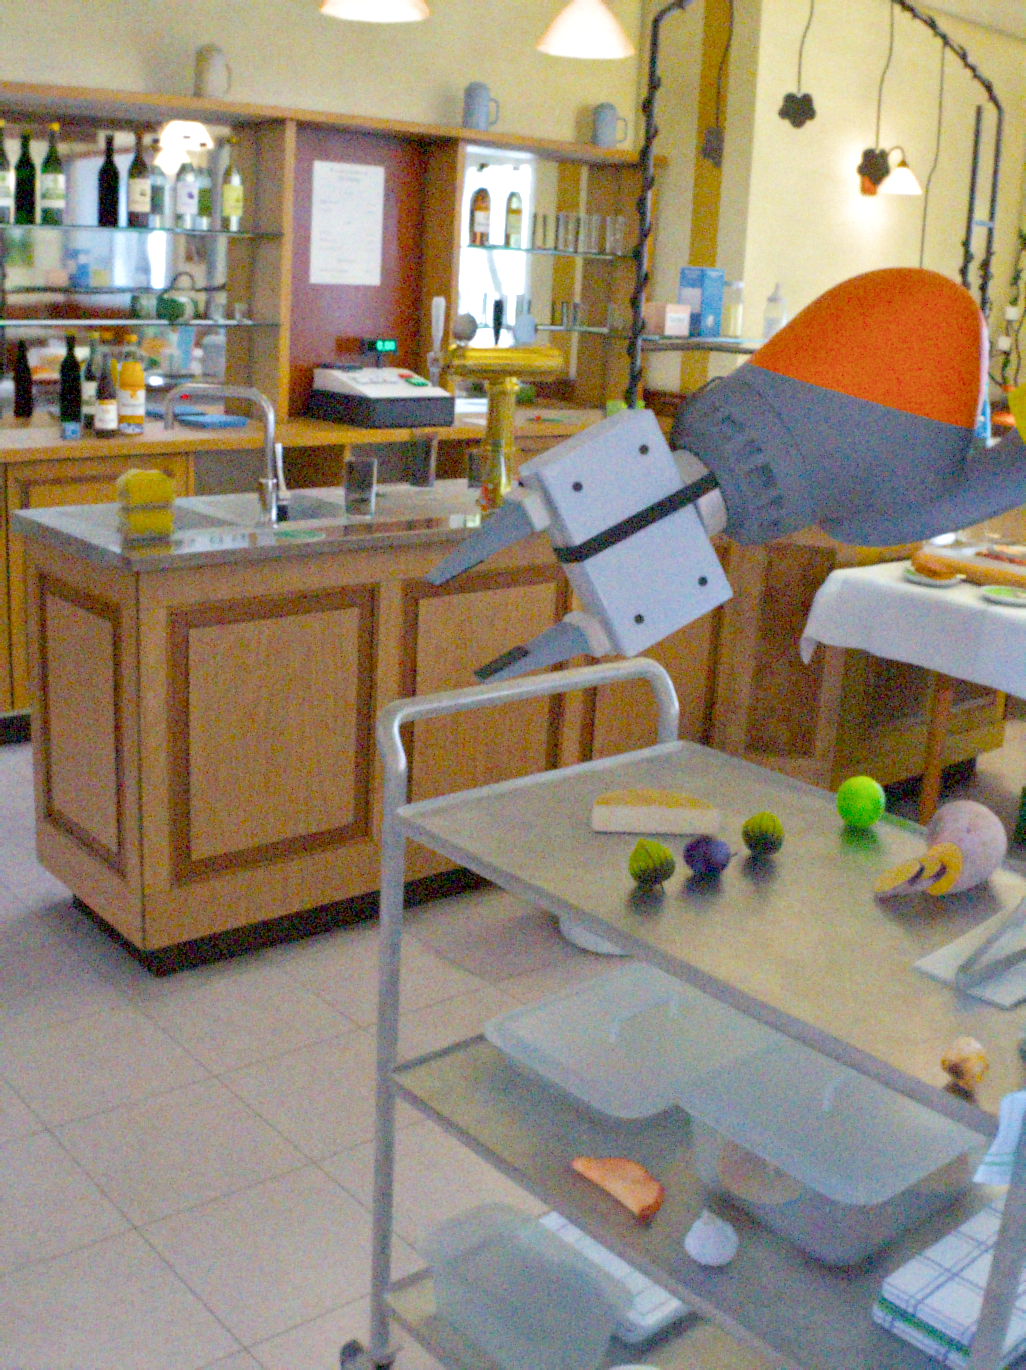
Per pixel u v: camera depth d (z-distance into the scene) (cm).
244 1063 268.1
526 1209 229.4
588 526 83.9
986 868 142.8
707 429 85.0
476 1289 178.0
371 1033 281.9
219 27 462.1
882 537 90.2
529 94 549.5
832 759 389.2
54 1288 202.7
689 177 569.1
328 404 504.6
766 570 378.2
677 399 587.0
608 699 357.5
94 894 303.0
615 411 567.5
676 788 172.0
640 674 184.3
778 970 127.0
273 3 472.2
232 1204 226.1
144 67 449.4
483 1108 161.4
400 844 160.8
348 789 312.0
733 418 84.9
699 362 579.1
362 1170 237.5
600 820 156.8
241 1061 268.7
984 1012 120.5
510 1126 158.1
